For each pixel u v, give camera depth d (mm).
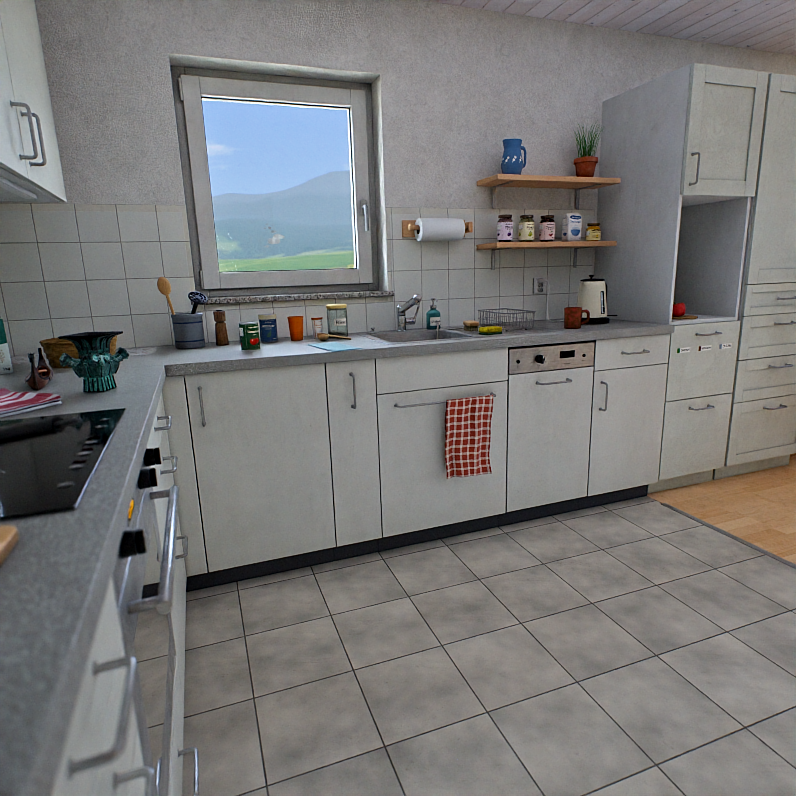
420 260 2734
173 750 1124
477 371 2302
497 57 2668
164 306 2372
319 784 1310
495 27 2634
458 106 2651
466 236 2793
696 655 1703
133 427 1076
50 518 671
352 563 2306
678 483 2977
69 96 2113
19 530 641
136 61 2164
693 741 1397
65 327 2259
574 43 2792
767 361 2930
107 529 637
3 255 2136
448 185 2715
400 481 2282
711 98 2464
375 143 2655
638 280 2814
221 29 2242
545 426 2484
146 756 814
